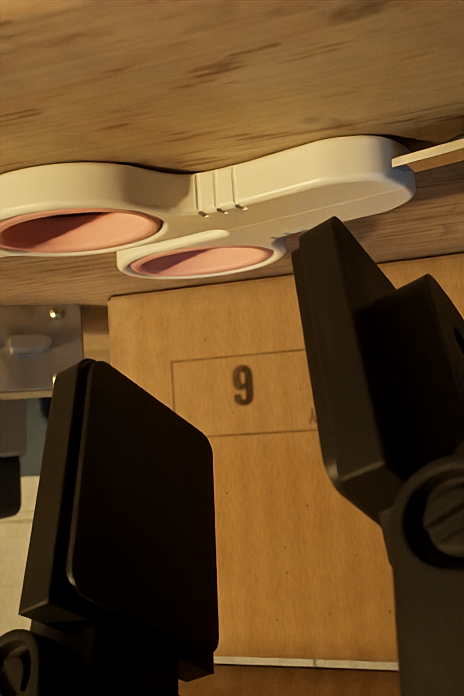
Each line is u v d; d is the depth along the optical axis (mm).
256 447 228
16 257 187
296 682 216
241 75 97
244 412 230
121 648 96
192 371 236
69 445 104
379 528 215
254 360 230
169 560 108
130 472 110
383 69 98
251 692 216
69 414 108
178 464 121
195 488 122
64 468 102
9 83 95
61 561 94
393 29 89
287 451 225
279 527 224
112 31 85
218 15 83
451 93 107
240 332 232
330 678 215
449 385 81
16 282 218
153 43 88
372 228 182
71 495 100
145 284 234
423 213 171
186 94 102
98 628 94
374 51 93
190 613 107
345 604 216
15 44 86
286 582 222
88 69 93
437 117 116
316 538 220
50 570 92
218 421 232
